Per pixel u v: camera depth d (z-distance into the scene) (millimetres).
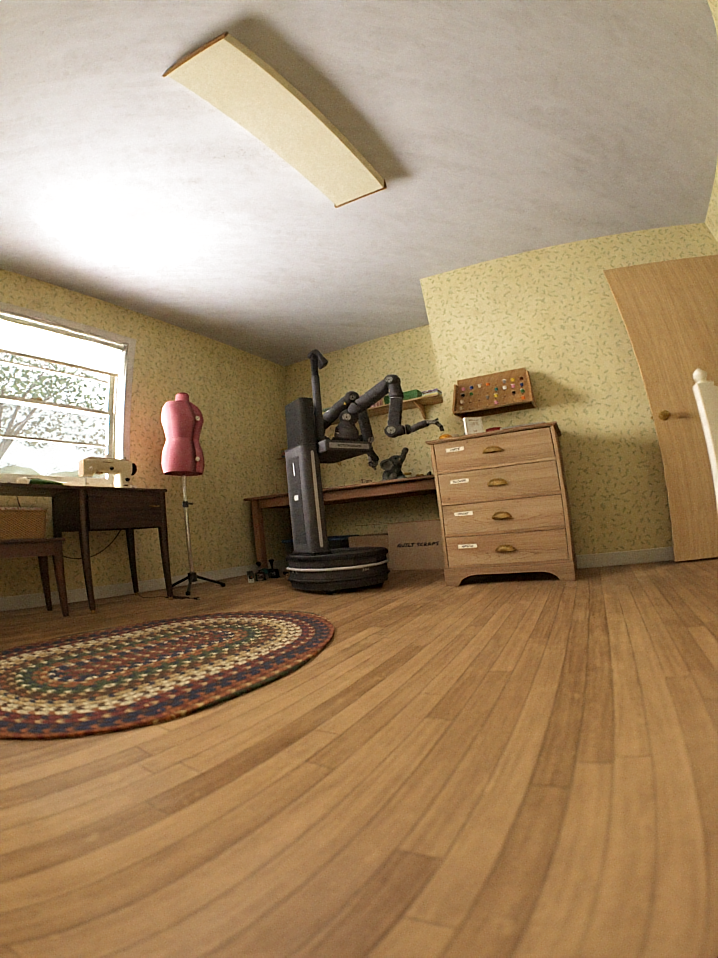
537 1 476
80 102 833
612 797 349
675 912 116
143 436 2781
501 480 2064
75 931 111
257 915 205
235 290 2728
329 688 884
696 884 143
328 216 2012
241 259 2350
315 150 1402
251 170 1554
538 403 2386
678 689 594
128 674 944
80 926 123
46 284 2102
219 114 1138
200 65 789
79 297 2338
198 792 446
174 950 128
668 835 240
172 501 2933
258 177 1614
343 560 2228
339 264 2542
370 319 3434
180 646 1243
